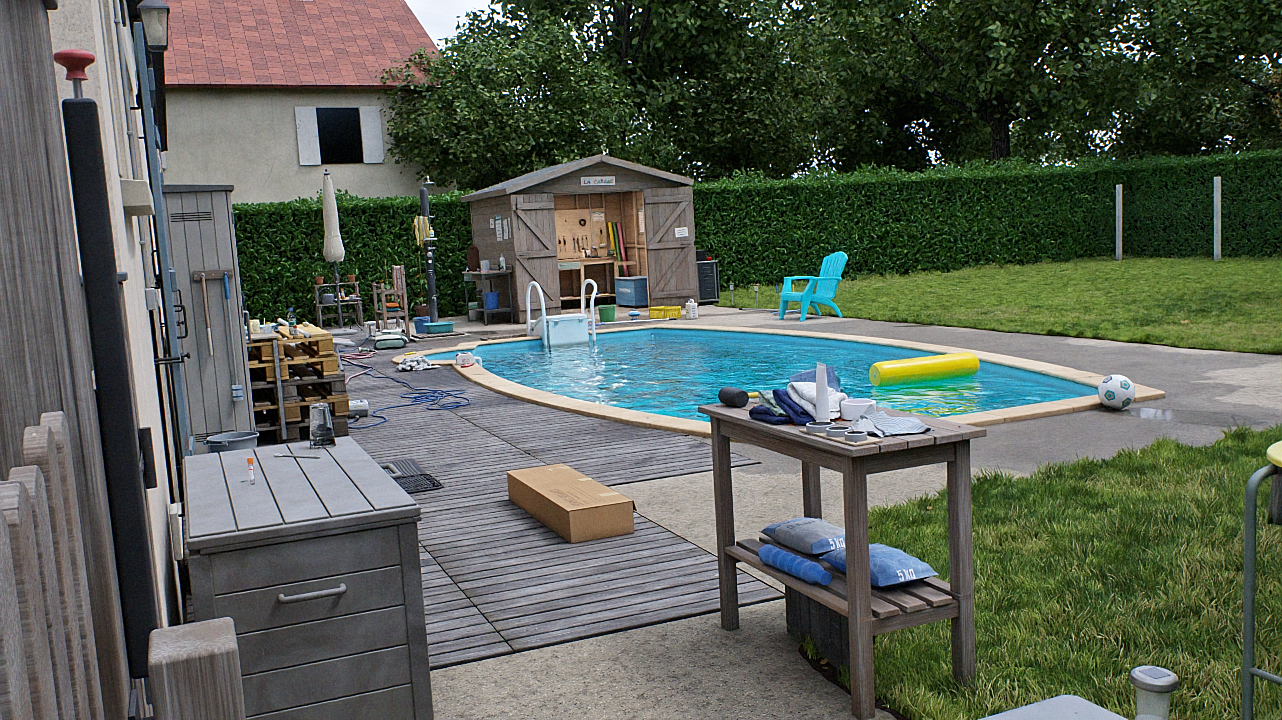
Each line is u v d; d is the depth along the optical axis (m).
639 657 3.446
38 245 1.139
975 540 4.406
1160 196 24.767
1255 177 22.530
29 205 1.133
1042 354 9.899
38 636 0.791
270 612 2.818
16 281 1.134
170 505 4.066
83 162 1.249
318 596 2.815
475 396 9.396
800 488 5.493
